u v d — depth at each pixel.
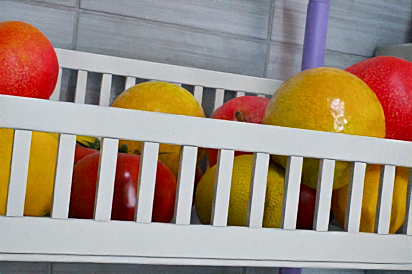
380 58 0.550
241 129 0.440
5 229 0.386
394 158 0.488
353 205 0.476
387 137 0.539
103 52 0.736
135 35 0.749
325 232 0.468
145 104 0.561
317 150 0.463
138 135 0.414
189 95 0.584
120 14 0.742
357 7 0.860
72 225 0.400
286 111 0.487
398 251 0.493
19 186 0.388
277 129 0.450
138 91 0.572
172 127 0.422
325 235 0.468
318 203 0.466
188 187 0.428
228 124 0.437
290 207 0.457
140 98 0.565
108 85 0.704
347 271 0.871
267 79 0.776
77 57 0.691
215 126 0.433
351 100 0.480
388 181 0.487
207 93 0.785
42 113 0.391
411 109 0.530
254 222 0.447
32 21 0.706
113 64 0.705
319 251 0.467
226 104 0.557
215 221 0.436
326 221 0.468
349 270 0.872
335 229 0.655
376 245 0.485
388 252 0.490
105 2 0.735
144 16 0.753
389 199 0.488
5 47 0.598
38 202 0.470
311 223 0.601
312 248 0.465
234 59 0.797
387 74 0.535
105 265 0.747
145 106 0.560
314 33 0.756
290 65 0.826
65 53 0.686
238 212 0.495
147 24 0.754
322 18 0.757
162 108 0.560
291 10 0.824
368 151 0.479
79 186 0.465
